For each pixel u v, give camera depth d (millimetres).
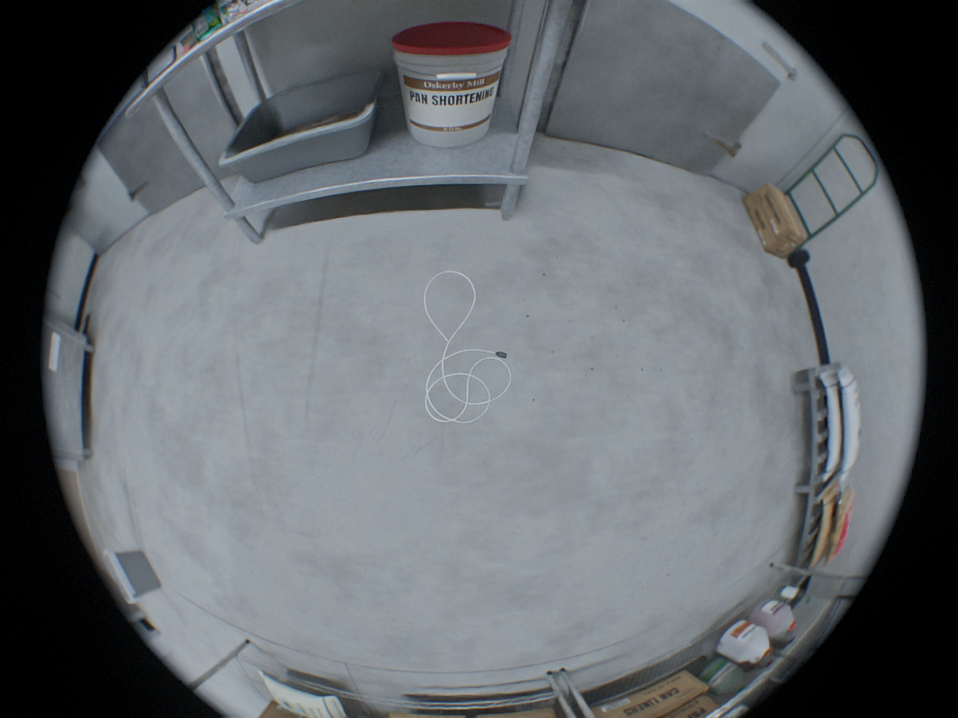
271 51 492
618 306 1000
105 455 597
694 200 1197
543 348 943
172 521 648
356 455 825
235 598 622
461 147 816
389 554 765
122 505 562
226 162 562
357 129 660
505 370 918
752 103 626
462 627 720
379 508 796
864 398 657
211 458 755
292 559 718
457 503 821
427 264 974
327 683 568
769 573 785
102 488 521
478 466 850
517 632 725
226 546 682
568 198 1091
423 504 811
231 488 744
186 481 712
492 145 828
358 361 887
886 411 427
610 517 840
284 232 966
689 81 686
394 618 708
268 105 667
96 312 753
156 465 693
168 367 798
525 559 794
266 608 641
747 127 791
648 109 916
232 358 845
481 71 549
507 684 654
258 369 848
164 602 459
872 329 587
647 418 921
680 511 856
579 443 887
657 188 1175
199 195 991
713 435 928
